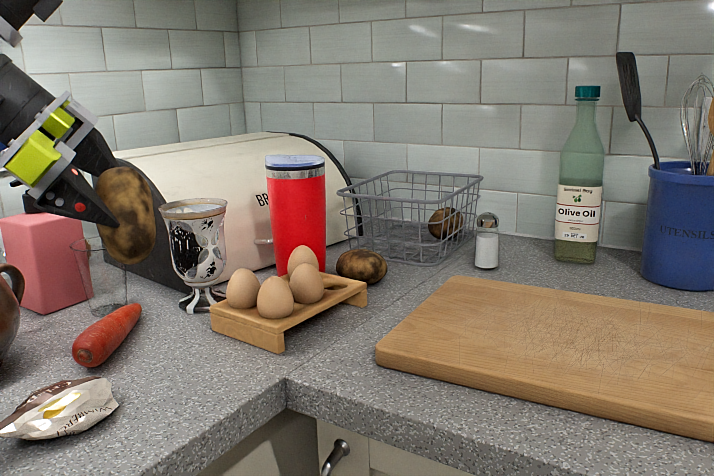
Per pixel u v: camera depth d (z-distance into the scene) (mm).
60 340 705
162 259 861
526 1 973
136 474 464
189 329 727
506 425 515
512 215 1081
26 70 943
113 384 602
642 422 501
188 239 741
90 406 527
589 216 891
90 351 614
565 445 484
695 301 763
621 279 849
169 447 497
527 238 1062
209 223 743
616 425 508
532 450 480
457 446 510
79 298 819
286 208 824
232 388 589
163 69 1171
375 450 624
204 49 1250
